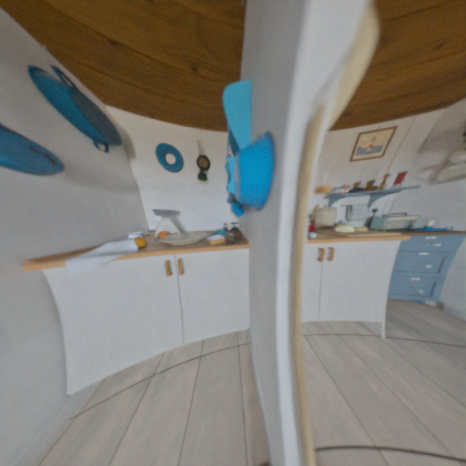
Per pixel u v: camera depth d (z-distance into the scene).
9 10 0.718
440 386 0.869
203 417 0.675
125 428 0.703
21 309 0.592
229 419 0.665
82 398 0.798
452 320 1.281
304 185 0.254
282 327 0.375
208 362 0.821
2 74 0.656
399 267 1.248
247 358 0.826
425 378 0.881
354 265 0.874
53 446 0.733
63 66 0.833
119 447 0.673
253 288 0.677
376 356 0.916
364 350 0.932
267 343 0.488
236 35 0.631
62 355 0.702
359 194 1.256
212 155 1.109
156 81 0.782
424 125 1.350
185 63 0.703
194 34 0.632
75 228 0.694
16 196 0.588
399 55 0.832
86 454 0.687
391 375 0.854
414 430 0.722
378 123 1.287
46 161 0.622
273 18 0.348
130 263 0.646
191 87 0.784
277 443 0.509
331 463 0.619
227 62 0.692
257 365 0.726
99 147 0.861
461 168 1.239
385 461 0.649
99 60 0.764
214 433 0.646
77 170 0.738
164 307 0.730
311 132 0.238
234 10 0.589
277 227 0.318
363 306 0.958
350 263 0.867
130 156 1.035
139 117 1.001
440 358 0.991
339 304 0.933
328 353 0.880
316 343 0.920
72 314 0.663
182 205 1.161
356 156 1.309
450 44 0.875
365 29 0.271
